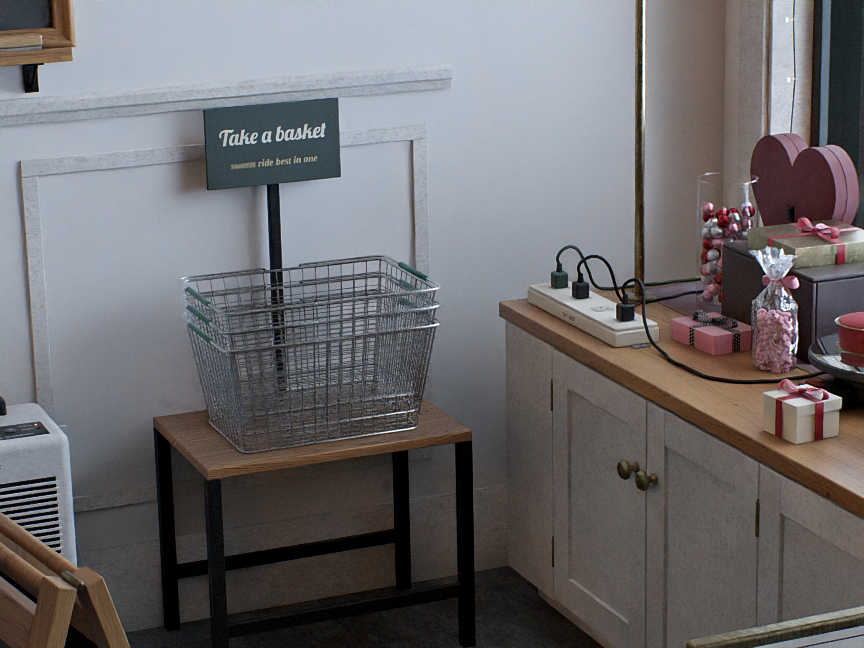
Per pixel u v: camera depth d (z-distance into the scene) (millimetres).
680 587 3678
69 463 3816
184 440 4012
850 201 4023
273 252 4151
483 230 4353
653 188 4479
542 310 4138
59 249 4029
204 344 3974
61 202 4010
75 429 4122
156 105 4025
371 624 4256
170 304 4136
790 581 3344
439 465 4437
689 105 4466
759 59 4319
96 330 4092
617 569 3891
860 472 3219
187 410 4199
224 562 3906
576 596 4045
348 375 3947
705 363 3777
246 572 4312
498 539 4515
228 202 4134
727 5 4438
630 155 4441
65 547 3842
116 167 4028
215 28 4045
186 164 4085
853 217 4048
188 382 4187
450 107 4264
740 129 4418
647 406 3692
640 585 3797
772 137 4184
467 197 4323
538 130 4348
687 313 4095
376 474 4387
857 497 3128
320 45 4132
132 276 4095
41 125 3962
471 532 4086
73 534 3847
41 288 4027
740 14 4365
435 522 4448
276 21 4087
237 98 4082
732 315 3979
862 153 4403
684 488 3623
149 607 4249
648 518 3738
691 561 3631
